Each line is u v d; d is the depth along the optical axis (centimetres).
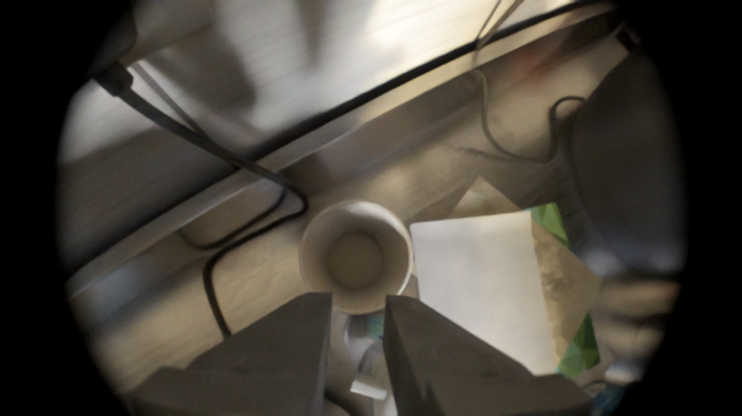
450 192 33.5
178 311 28.1
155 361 26.7
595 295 31.6
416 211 32.6
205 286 28.3
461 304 30.3
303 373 6.7
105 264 19.4
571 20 29.2
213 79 14.7
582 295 31.4
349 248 30.3
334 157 26.2
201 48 12.6
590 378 29.2
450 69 25.7
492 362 7.7
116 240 21.8
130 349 26.6
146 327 27.4
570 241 33.1
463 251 31.7
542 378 5.8
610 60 41.4
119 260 19.6
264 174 18.4
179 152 18.1
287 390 5.1
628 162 25.5
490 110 36.6
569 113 37.7
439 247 31.7
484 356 8.0
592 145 30.5
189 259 27.5
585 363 29.5
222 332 27.5
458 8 21.1
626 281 32.4
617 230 29.5
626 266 32.9
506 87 37.8
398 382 8.8
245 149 22.4
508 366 7.5
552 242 32.7
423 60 25.6
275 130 22.5
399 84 27.3
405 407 7.5
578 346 30.0
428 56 25.5
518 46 27.2
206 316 28.3
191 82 14.0
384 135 28.5
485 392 5.4
